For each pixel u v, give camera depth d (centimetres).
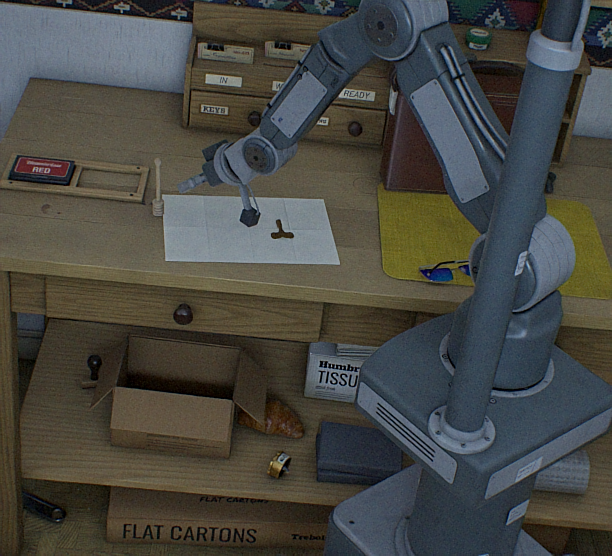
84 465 239.0
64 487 259.6
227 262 202.7
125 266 198.6
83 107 241.7
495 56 230.3
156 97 248.6
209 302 203.9
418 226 218.1
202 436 235.2
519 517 181.8
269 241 209.2
